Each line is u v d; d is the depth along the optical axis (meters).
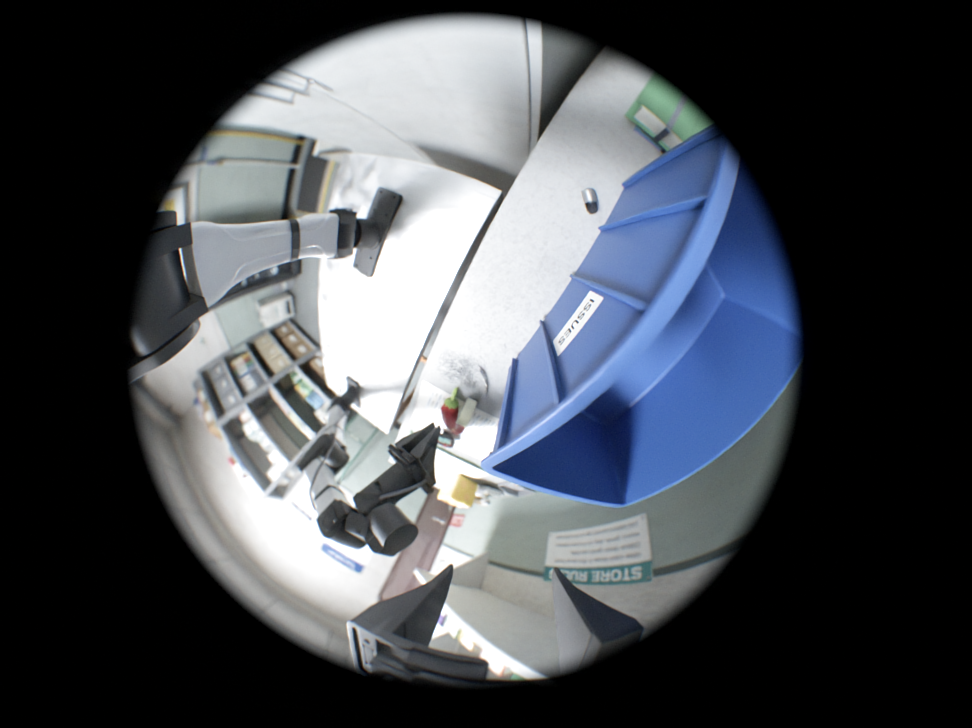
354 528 0.140
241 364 1.165
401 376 0.490
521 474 0.145
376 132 0.235
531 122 0.115
